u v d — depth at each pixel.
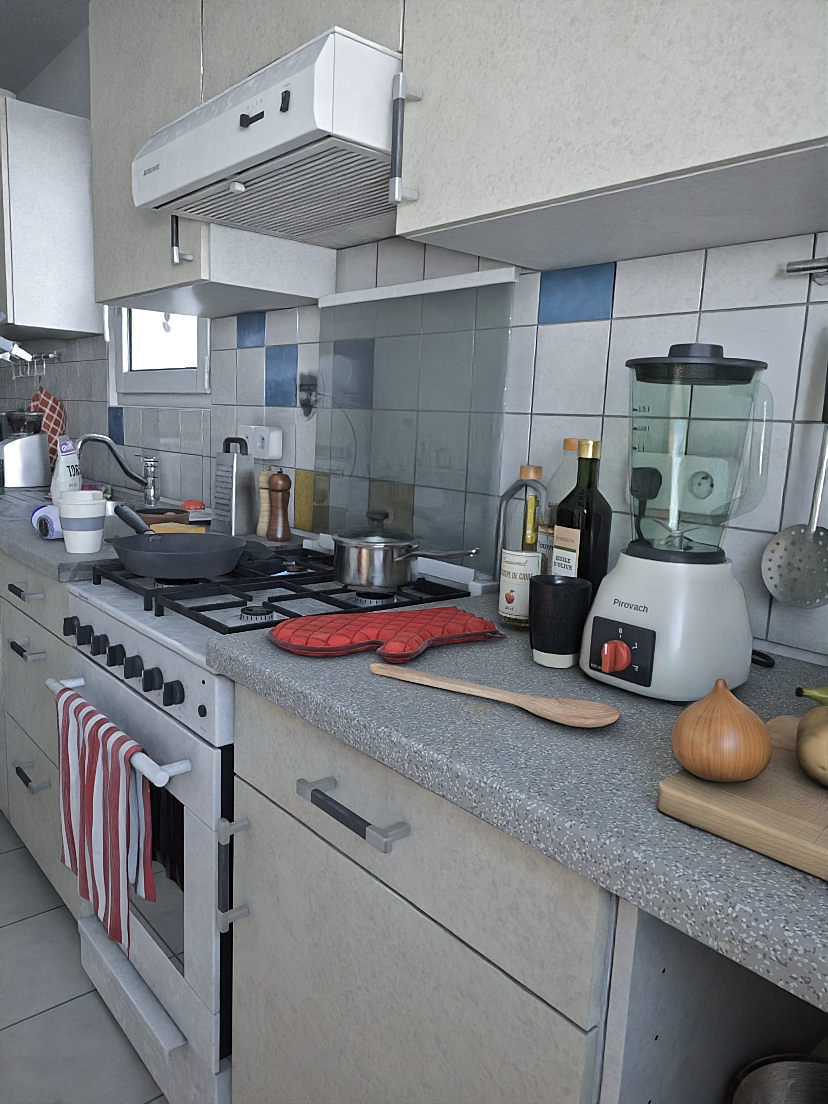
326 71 1.021
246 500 1.925
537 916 0.680
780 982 0.478
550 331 1.334
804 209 0.909
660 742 0.753
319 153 1.133
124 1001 1.442
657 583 0.868
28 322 2.659
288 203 1.399
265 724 1.012
